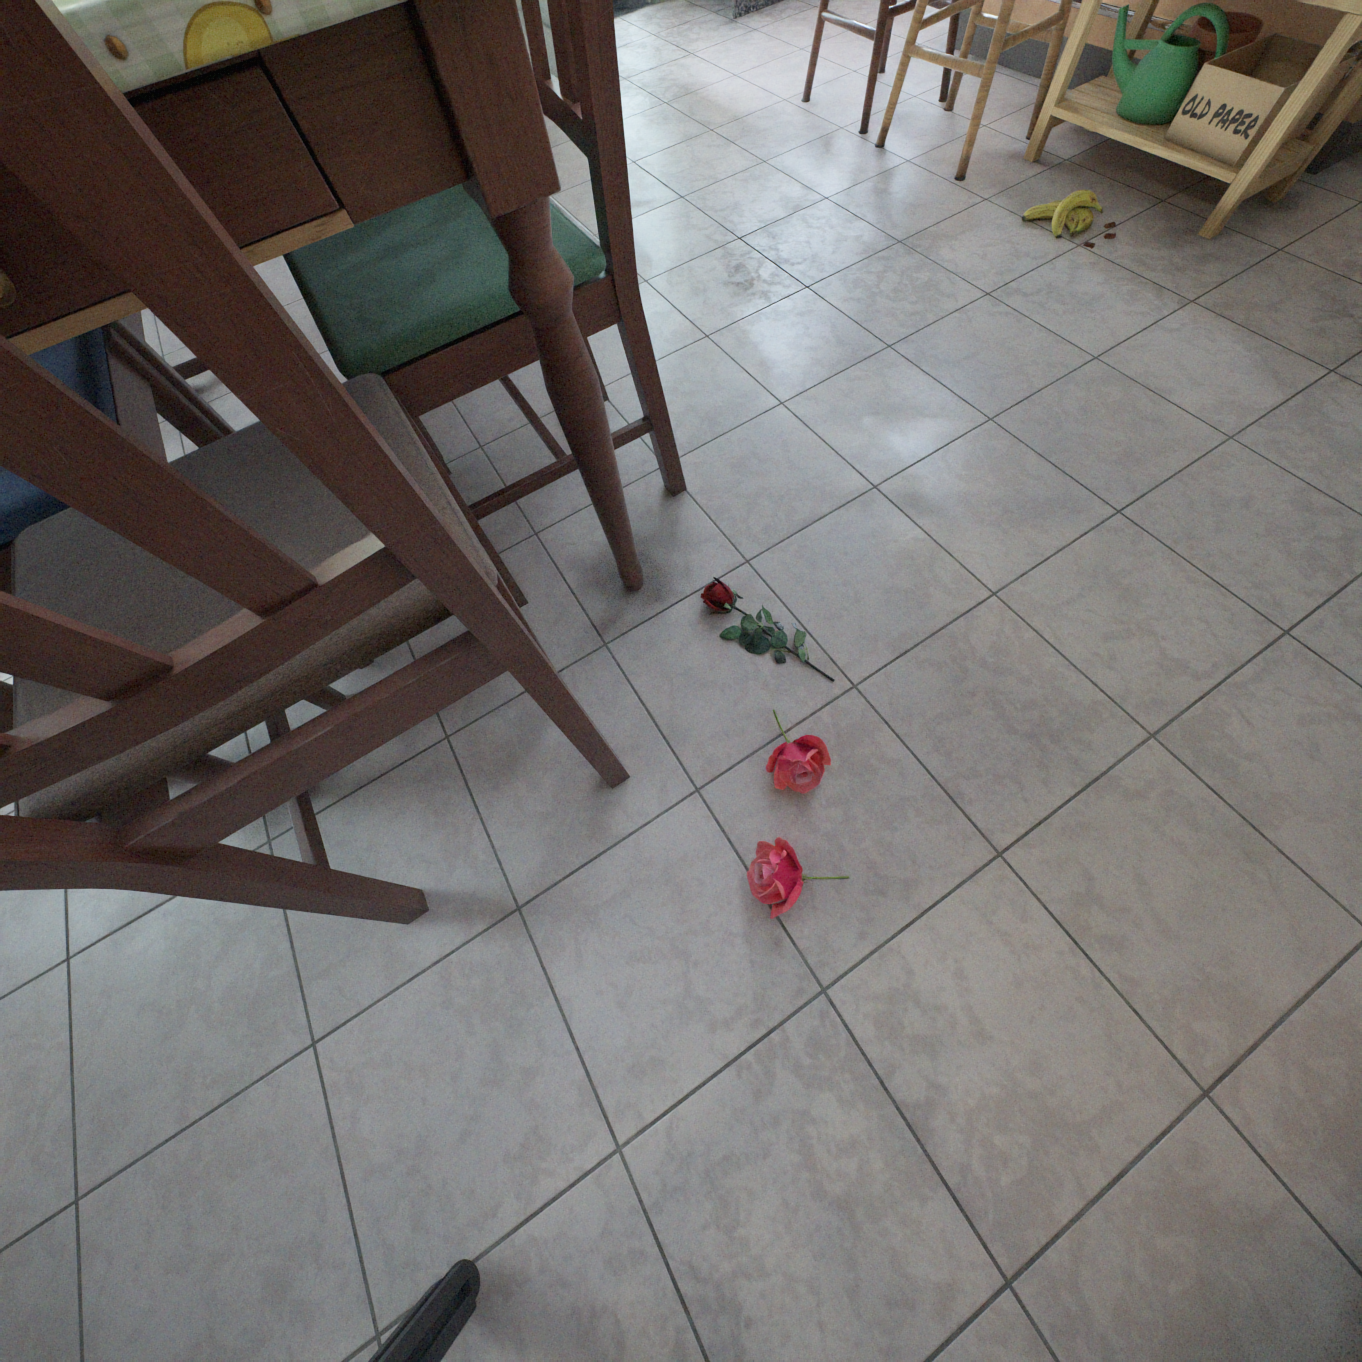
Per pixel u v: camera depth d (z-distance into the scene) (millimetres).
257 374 217
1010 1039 656
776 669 906
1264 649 845
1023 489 1027
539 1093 675
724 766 840
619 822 816
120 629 454
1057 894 721
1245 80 1157
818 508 1052
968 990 682
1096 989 671
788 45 2085
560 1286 595
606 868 788
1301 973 659
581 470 727
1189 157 1270
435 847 824
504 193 435
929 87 1816
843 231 1476
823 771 788
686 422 1194
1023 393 1140
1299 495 965
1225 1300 547
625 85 2055
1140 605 898
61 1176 681
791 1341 561
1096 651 869
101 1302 624
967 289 1314
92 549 504
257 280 206
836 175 1613
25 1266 645
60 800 397
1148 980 670
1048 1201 590
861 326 1287
